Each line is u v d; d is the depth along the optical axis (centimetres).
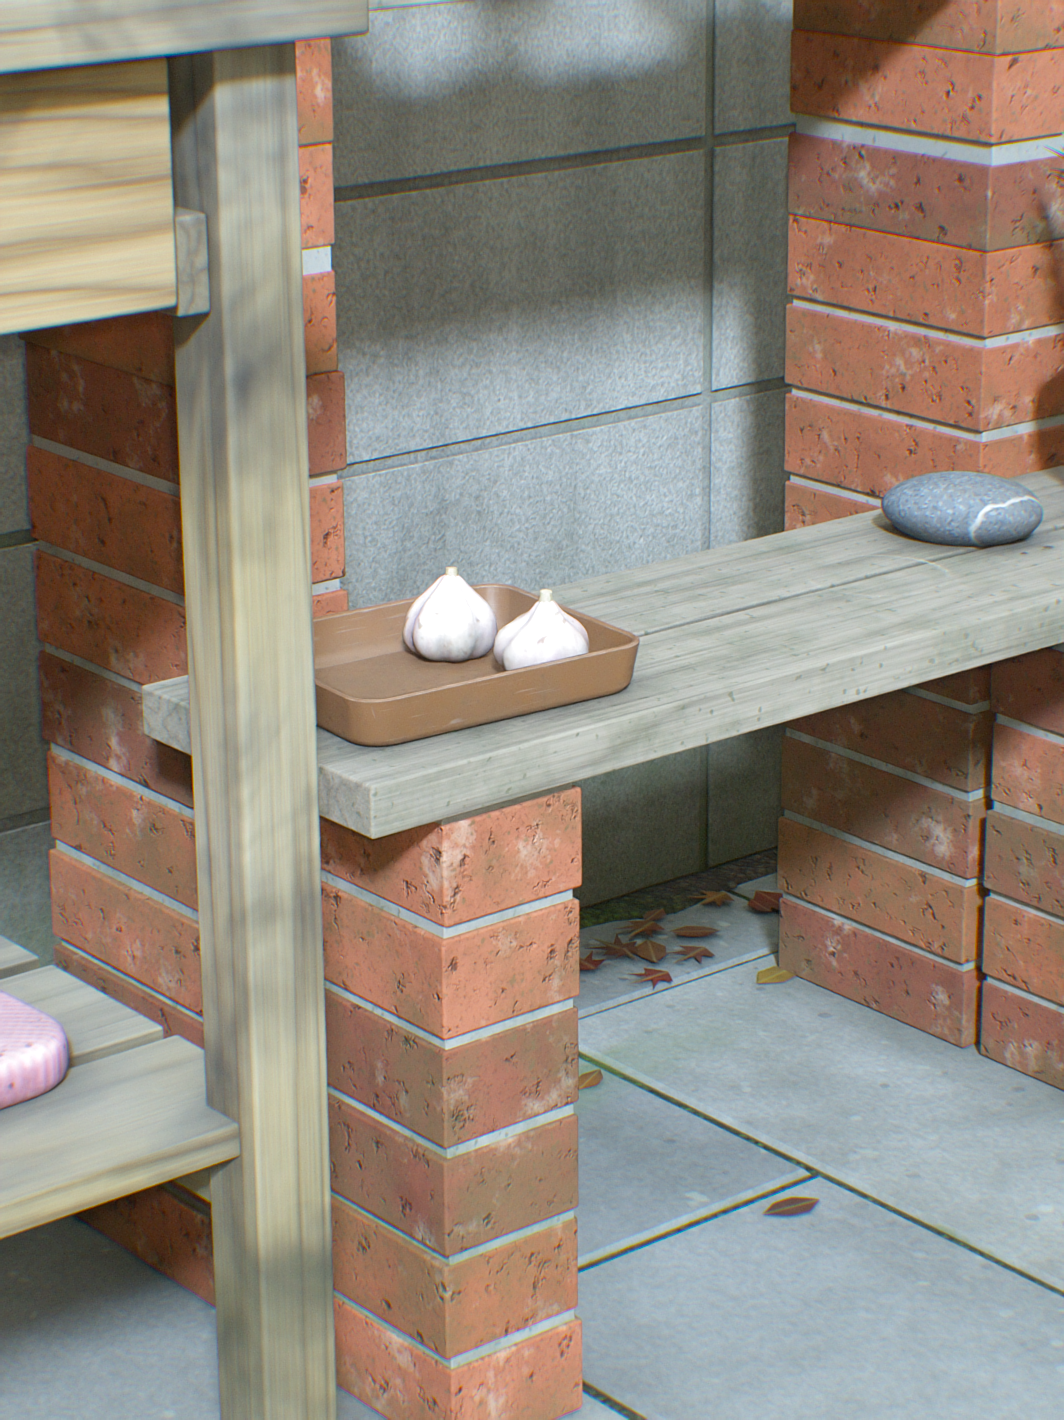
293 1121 163.7
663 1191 222.7
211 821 159.6
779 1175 224.8
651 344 258.6
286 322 151.8
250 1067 161.6
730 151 258.9
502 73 242.9
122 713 201.8
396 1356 192.9
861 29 229.9
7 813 231.5
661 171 254.9
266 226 149.8
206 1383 199.8
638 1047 244.4
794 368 242.2
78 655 204.3
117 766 203.6
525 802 181.8
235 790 157.3
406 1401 193.1
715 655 194.1
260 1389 167.4
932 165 227.4
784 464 245.4
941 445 232.4
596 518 259.4
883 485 237.7
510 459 252.4
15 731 230.2
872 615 201.3
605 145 250.7
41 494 203.8
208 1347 203.8
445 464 248.5
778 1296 208.9
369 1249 192.4
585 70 247.8
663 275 257.7
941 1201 221.0
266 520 153.8
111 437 196.2
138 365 191.7
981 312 226.7
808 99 235.3
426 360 245.0
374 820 174.2
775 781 279.4
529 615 187.4
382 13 234.9
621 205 253.2
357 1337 195.8
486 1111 185.5
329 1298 168.1
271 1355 166.6
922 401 232.8
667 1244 215.6
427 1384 191.0
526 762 179.9
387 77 236.5
